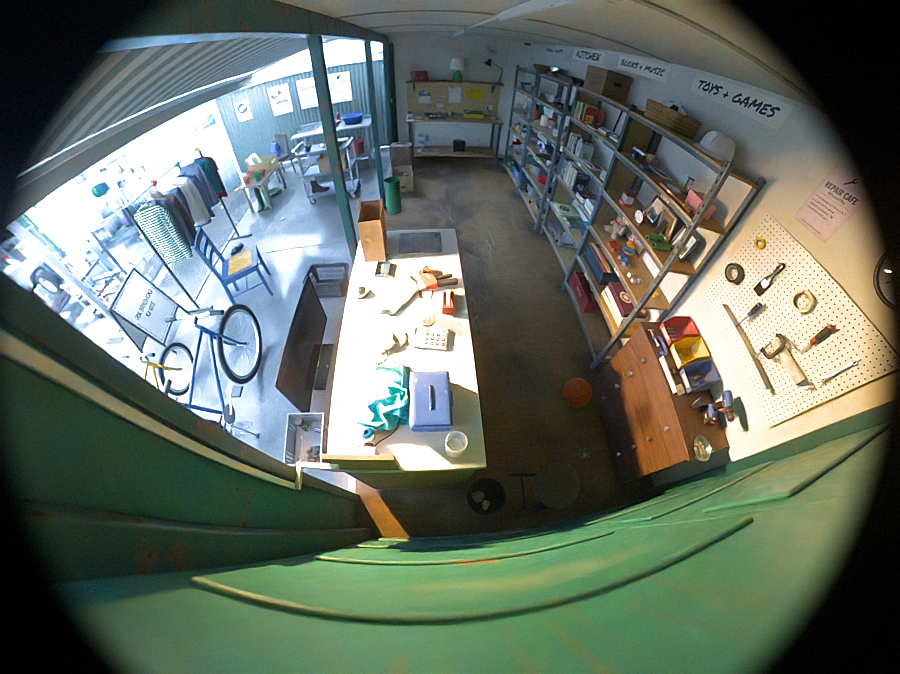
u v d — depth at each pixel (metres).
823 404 0.607
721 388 1.252
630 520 0.803
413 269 1.688
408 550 1.037
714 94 0.844
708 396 1.323
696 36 0.431
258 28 0.444
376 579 0.436
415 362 1.361
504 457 2.020
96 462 0.234
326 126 1.294
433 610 0.265
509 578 0.396
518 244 3.285
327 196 3.951
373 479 1.433
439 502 1.849
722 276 1.176
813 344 0.651
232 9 0.330
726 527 0.275
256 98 3.469
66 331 0.197
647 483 1.849
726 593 0.133
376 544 1.146
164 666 0.081
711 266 1.268
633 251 1.959
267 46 1.618
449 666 0.148
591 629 0.170
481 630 0.218
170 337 2.536
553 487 1.489
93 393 0.238
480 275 2.973
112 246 3.978
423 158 4.717
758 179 0.777
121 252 3.750
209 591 0.232
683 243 1.185
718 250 1.187
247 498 0.650
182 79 1.236
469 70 3.352
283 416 2.137
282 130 4.185
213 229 3.709
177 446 0.427
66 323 0.197
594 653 0.130
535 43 2.689
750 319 1.008
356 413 1.193
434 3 0.787
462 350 1.399
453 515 1.802
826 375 0.592
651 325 1.597
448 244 1.820
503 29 1.598
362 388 1.287
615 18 0.568
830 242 0.531
